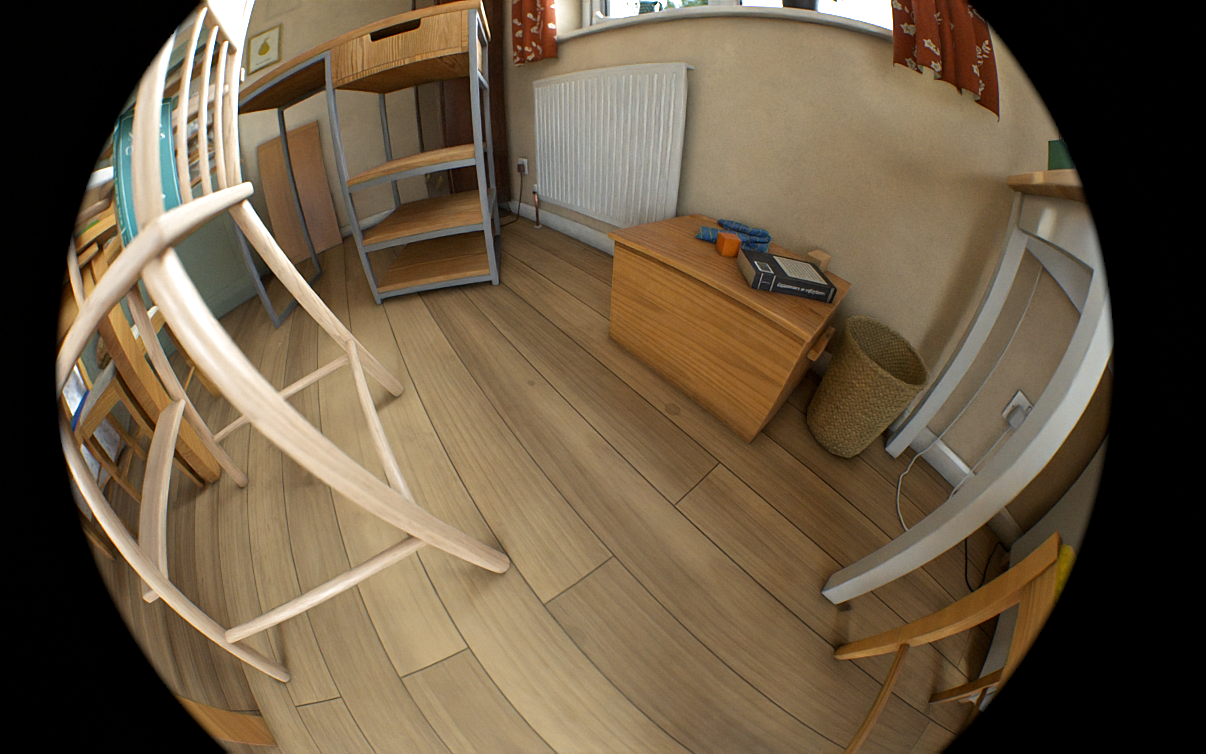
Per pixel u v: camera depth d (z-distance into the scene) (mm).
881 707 97
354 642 307
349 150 1470
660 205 928
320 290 1186
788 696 247
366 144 1524
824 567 410
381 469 571
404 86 847
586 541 492
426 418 677
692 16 513
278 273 353
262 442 574
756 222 772
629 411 703
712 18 490
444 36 525
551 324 939
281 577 348
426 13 453
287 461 548
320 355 838
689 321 637
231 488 452
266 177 1120
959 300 377
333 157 1422
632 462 608
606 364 814
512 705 280
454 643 347
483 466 596
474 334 905
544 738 239
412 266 1131
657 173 868
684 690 295
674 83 653
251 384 154
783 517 500
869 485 518
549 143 1180
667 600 412
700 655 337
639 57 736
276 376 761
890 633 196
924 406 461
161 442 190
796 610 363
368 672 272
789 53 423
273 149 1061
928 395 452
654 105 741
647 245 636
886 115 340
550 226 1575
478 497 546
